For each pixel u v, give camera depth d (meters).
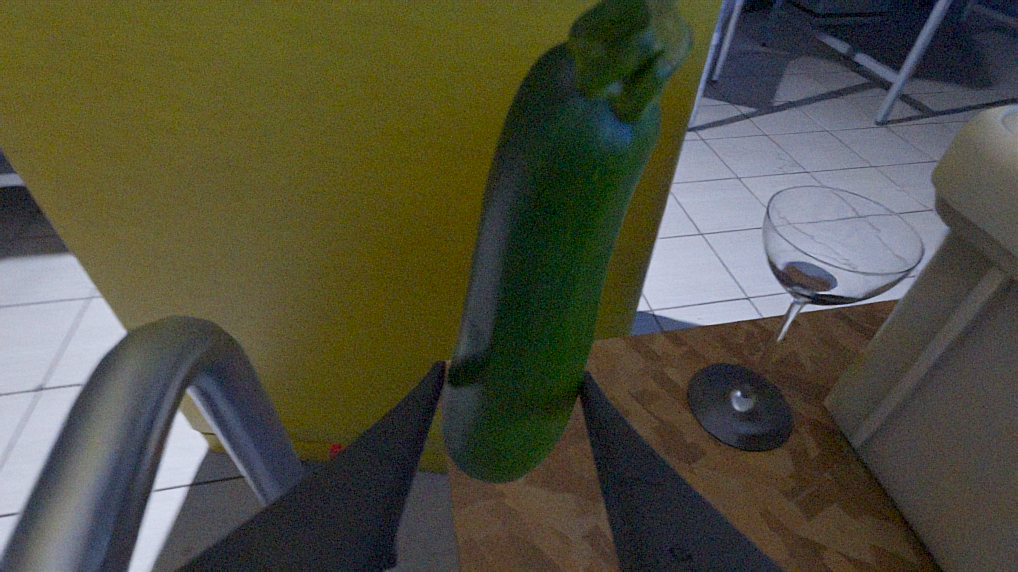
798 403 0.399
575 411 0.386
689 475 0.353
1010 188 0.229
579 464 0.356
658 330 1.413
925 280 0.298
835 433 0.381
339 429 0.998
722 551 0.104
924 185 2.013
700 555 0.102
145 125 0.594
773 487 0.349
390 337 0.808
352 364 0.861
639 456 0.138
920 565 0.317
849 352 0.438
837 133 2.301
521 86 0.114
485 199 0.137
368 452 0.130
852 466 0.363
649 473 0.130
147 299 0.791
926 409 0.307
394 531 0.118
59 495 0.119
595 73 0.097
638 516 0.113
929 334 0.299
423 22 0.498
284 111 0.570
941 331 0.282
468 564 0.307
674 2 0.096
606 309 0.734
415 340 0.809
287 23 0.508
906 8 3.786
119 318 0.827
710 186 1.945
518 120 0.113
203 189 0.647
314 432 1.012
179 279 0.757
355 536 0.100
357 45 0.517
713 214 1.816
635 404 0.392
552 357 0.157
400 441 0.136
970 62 3.022
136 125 0.594
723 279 1.573
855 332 0.455
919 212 1.877
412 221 0.657
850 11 3.202
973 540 0.288
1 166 1.428
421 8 0.490
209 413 0.215
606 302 0.725
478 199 0.627
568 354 0.159
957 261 0.277
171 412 0.150
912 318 0.308
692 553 0.102
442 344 0.810
